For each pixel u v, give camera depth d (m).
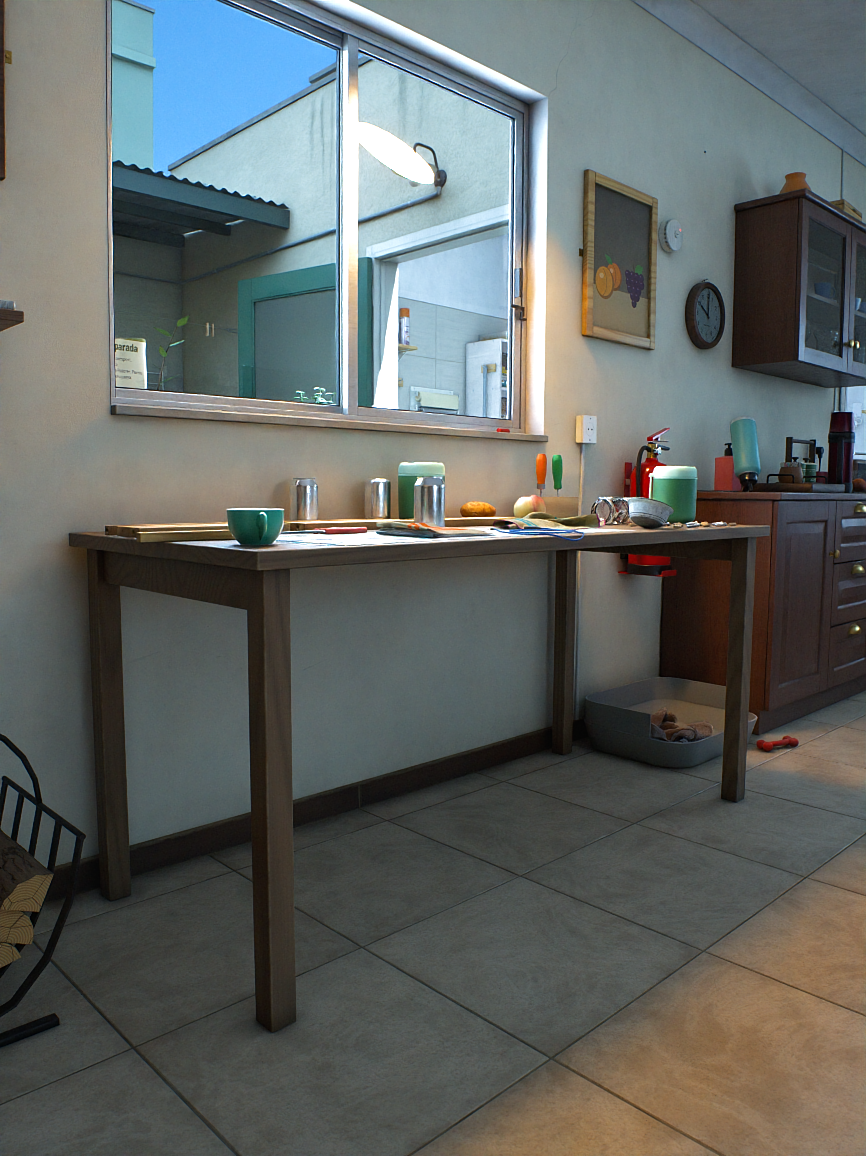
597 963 1.566
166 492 1.895
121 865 1.794
